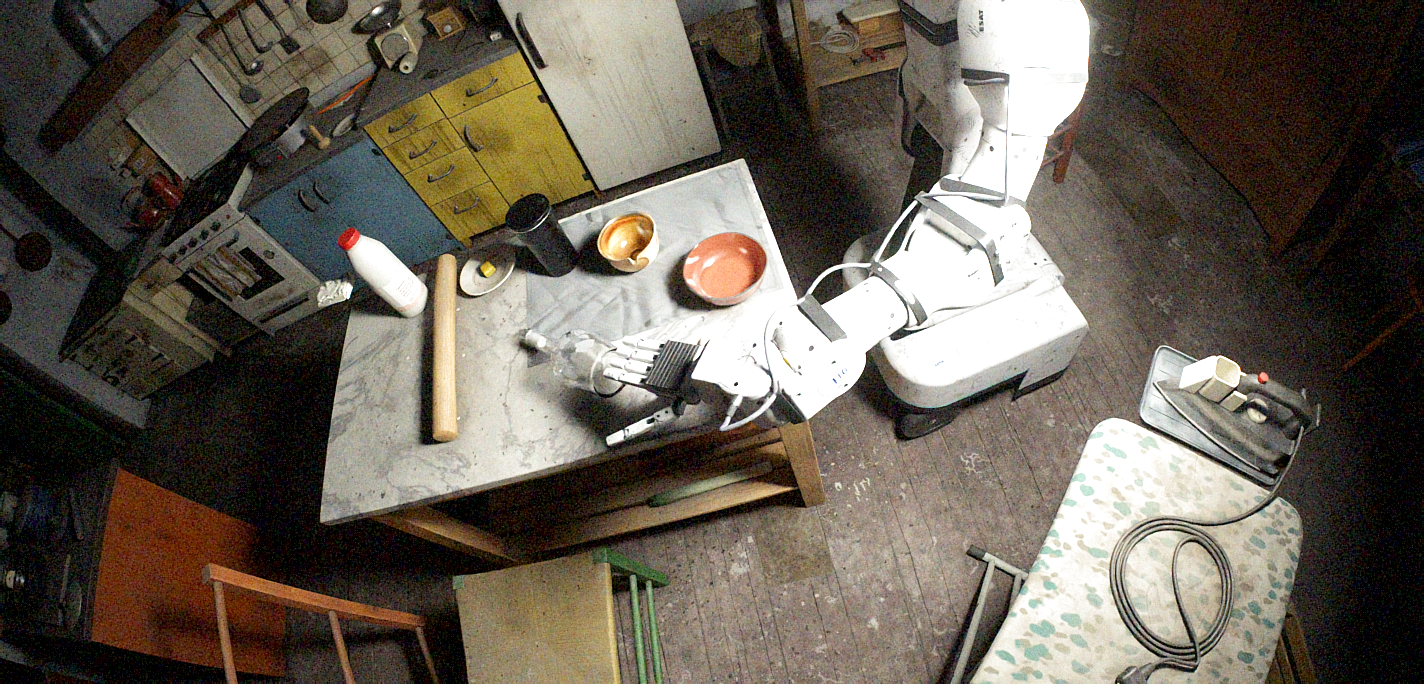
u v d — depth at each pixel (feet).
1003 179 2.085
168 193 6.846
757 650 4.639
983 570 4.499
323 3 5.776
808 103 7.252
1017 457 4.919
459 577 4.055
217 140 6.835
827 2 7.796
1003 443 5.025
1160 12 5.385
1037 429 4.996
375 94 6.233
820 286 6.438
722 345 2.275
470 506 5.816
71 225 6.450
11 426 6.594
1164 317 5.147
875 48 7.231
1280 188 4.549
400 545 5.991
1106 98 6.944
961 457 5.071
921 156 3.375
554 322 3.529
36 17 3.790
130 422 8.490
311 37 6.325
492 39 5.935
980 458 5.017
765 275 3.319
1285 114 4.050
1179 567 1.855
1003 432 5.077
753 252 3.315
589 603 3.764
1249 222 5.353
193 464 7.746
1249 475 1.970
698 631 4.841
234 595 5.129
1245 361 4.612
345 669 3.513
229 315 8.126
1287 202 4.499
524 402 3.275
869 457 5.309
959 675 3.038
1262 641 1.548
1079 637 1.862
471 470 3.122
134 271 6.522
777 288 3.252
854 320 2.193
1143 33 5.965
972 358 4.246
